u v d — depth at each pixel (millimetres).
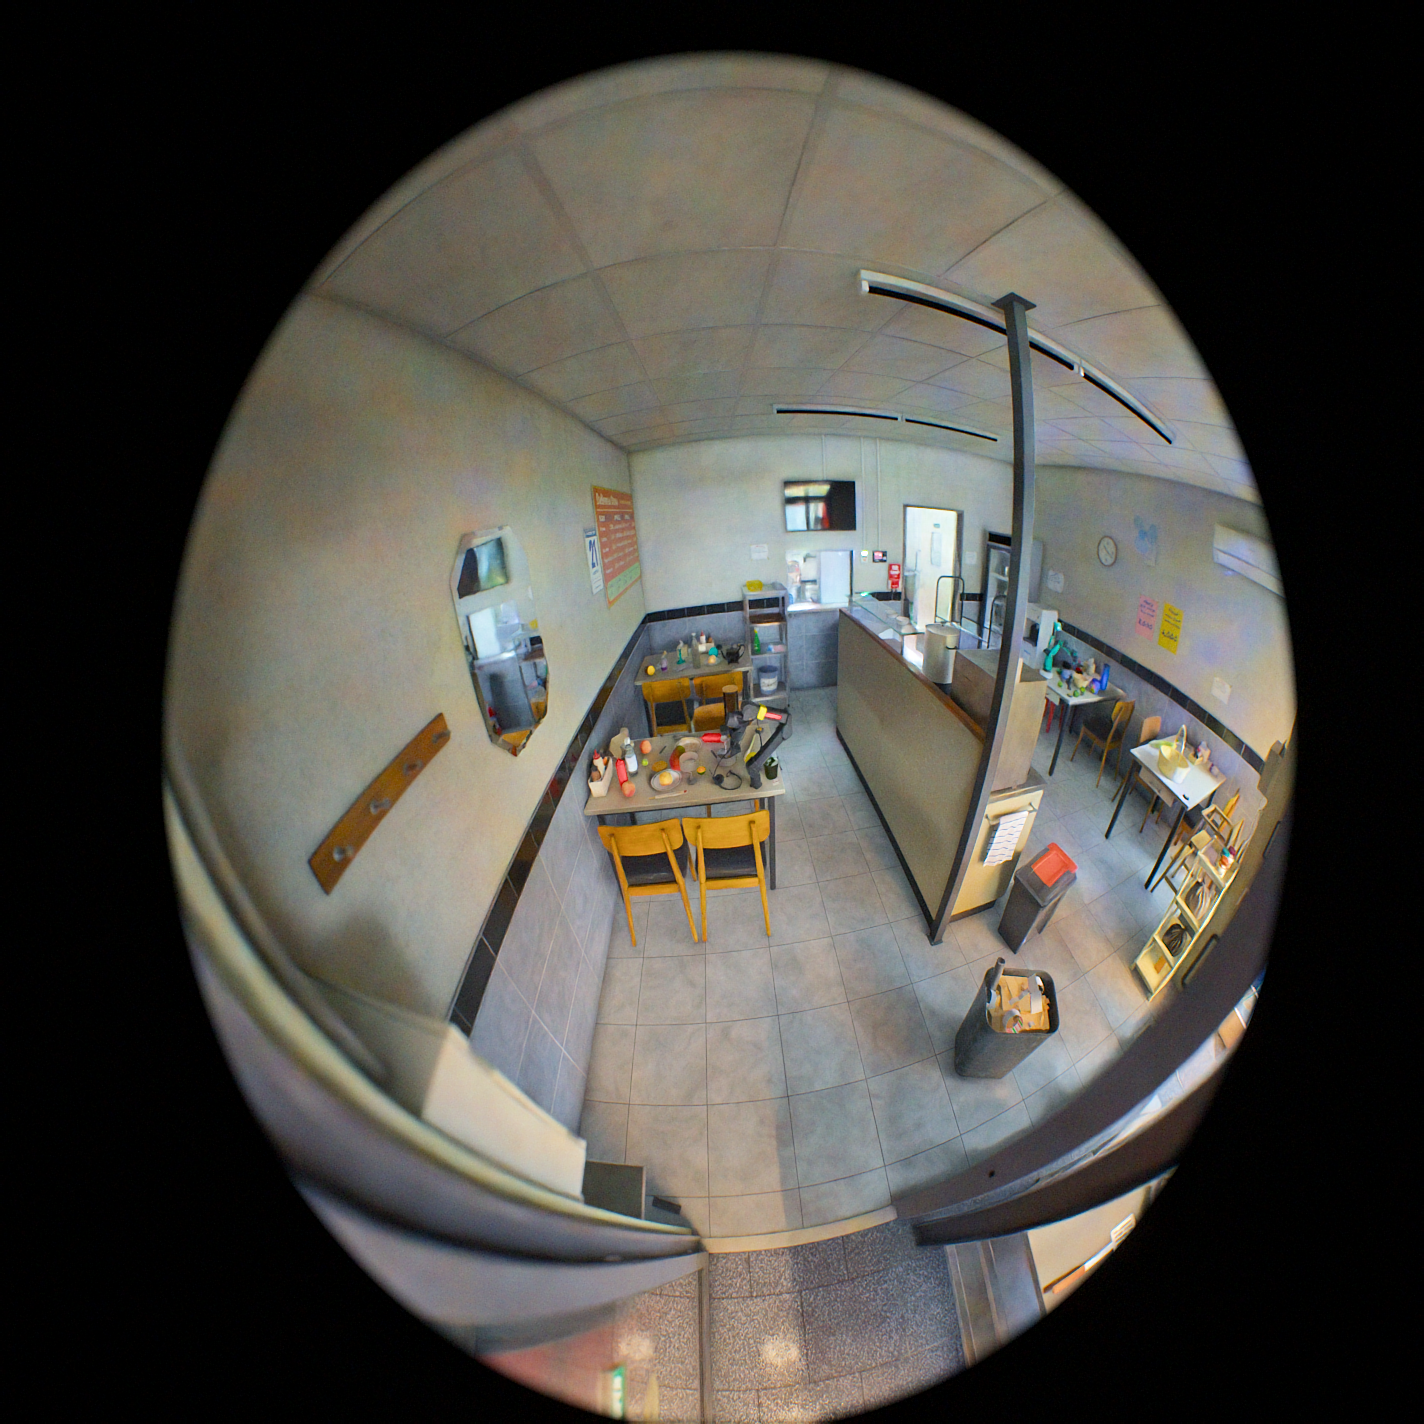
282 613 371
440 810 919
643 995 1934
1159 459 1209
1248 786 973
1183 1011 166
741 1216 1009
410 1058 262
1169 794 1446
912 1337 429
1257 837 541
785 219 567
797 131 270
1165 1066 166
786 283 903
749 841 1958
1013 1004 1137
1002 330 813
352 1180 81
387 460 624
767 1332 581
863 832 2808
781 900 2408
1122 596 2420
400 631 769
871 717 2919
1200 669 1515
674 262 746
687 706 3762
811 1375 395
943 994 1687
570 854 1848
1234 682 1116
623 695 3211
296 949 347
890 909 2218
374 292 323
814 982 1914
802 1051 1610
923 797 2118
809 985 1904
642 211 499
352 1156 93
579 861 1954
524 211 372
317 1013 170
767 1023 1757
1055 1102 994
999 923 1932
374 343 436
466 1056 316
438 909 842
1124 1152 203
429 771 885
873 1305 600
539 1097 1091
